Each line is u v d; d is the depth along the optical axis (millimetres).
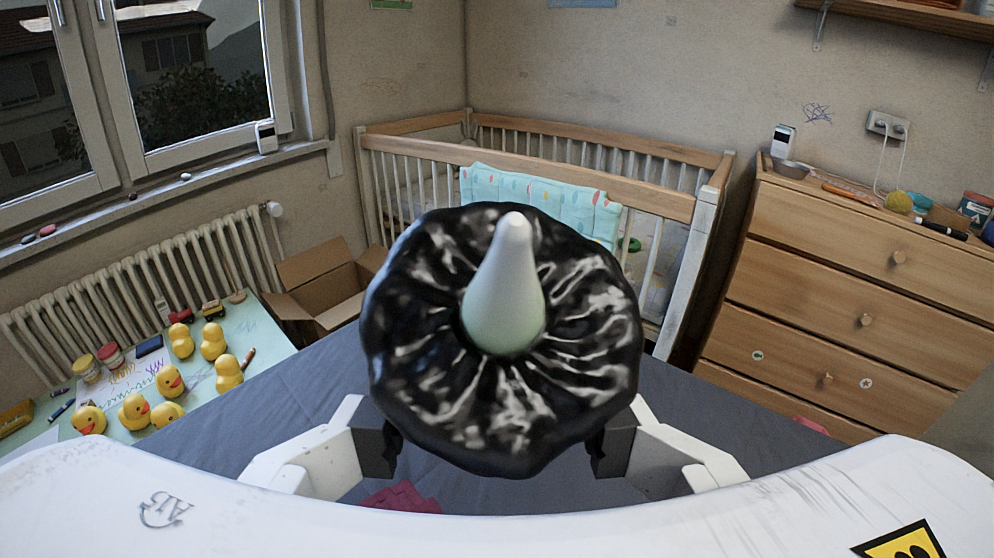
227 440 336
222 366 608
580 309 63
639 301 808
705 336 1091
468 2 1441
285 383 428
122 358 640
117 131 684
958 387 449
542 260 68
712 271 1263
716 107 1019
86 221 608
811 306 694
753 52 855
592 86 1284
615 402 56
